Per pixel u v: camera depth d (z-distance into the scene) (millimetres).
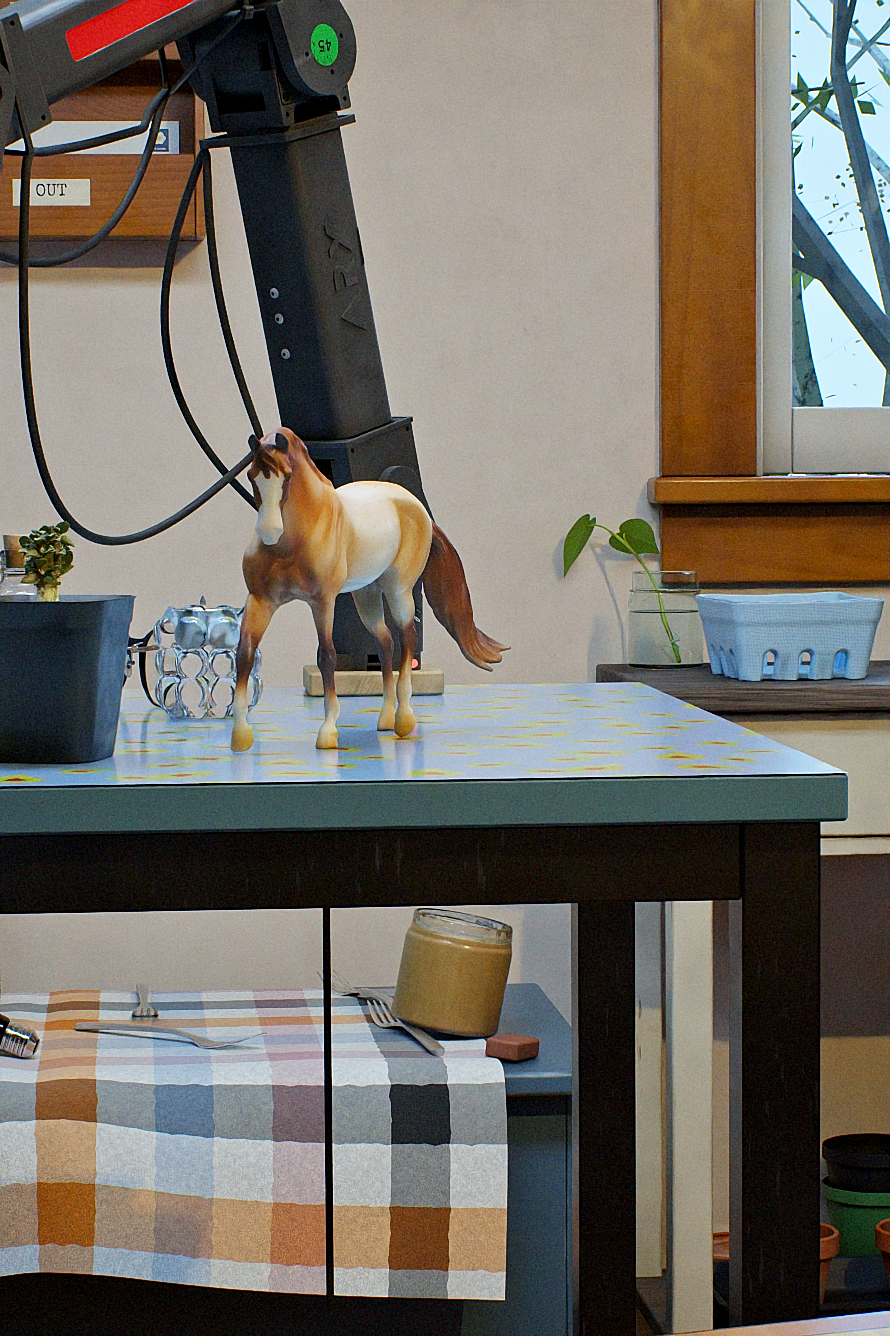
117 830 1387
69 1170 2514
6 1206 2512
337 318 1866
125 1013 2879
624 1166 1983
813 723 2770
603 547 3084
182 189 2956
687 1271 2791
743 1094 1430
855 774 2776
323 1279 2546
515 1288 2647
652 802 1407
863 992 3136
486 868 1412
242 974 3078
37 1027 2810
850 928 3131
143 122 1826
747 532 3080
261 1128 2558
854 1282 2985
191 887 1401
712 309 3061
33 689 1478
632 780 1406
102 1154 2519
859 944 3132
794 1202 1434
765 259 3157
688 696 2739
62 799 1384
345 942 3085
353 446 1873
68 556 1500
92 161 2947
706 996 2777
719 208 3056
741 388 3069
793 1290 1437
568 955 3106
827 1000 3133
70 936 3060
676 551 3075
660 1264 3065
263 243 1867
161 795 1388
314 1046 2703
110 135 1762
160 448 3039
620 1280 1987
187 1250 2519
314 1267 2545
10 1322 2610
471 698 1881
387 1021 2812
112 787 1386
